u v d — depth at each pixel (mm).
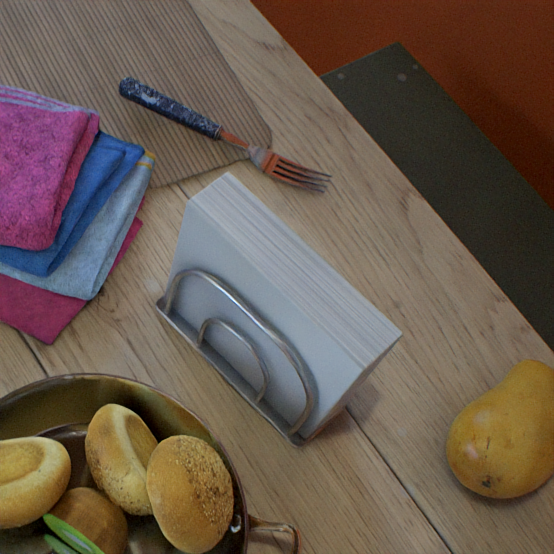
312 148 693
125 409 549
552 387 566
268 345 547
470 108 1225
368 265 654
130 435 535
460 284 652
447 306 644
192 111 680
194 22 735
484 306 646
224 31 736
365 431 603
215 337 600
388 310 640
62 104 672
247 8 749
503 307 647
